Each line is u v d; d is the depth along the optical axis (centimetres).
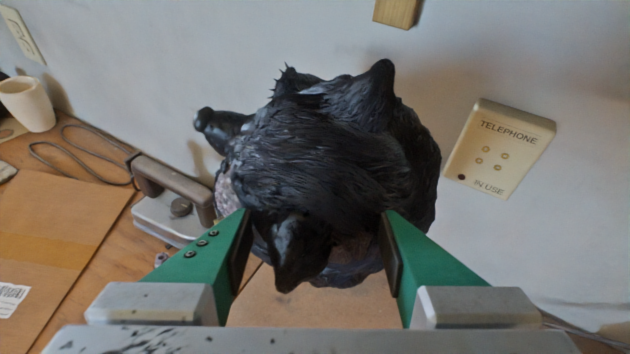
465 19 27.3
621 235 32.0
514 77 28.2
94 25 53.6
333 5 32.1
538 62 26.6
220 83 47.2
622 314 37.6
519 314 7.7
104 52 57.1
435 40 29.5
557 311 42.3
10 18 65.5
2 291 48.9
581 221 33.1
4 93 66.5
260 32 38.3
